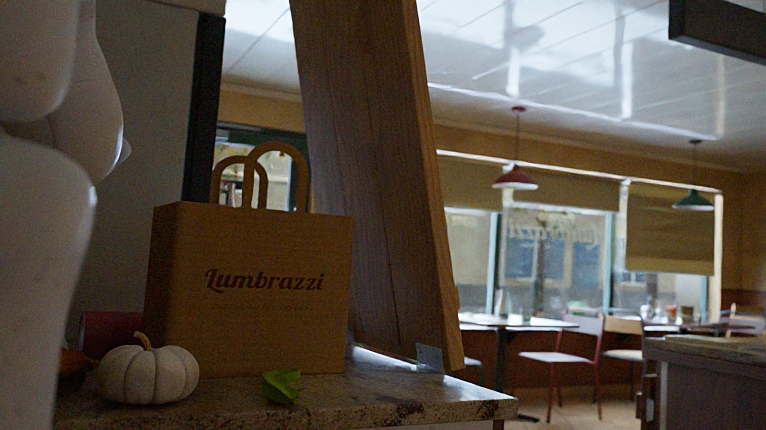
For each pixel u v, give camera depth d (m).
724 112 4.345
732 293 6.250
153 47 1.470
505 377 5.073
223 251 0.902
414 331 1.098
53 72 0.333
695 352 1.694
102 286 1.400
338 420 0.744
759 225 6.212
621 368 5.593
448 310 1.012
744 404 1.562
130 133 1.440
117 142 0.692
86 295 1.386
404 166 1.059
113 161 0.710
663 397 1.767
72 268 0.315
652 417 1.784
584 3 2.721
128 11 1.451
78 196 0.313
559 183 5.433
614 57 3.367
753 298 6.190
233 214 0.911
